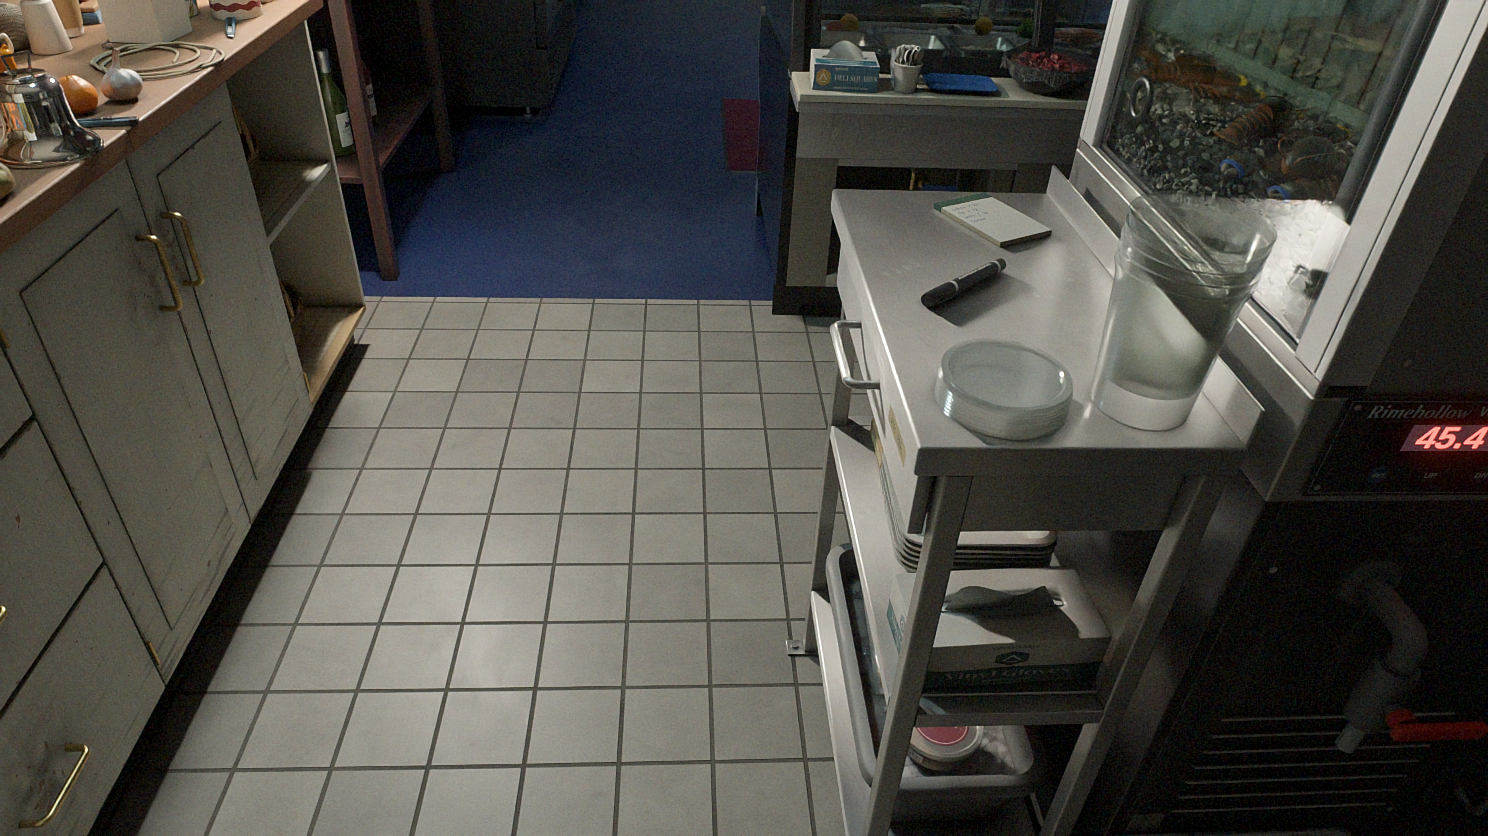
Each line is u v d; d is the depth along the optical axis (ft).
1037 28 7.783
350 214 10.637
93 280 4.275
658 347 8.611
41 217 3.804
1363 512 2.897
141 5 5.395
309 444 7.258
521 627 5.880
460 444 7.338
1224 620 3.160
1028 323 3.254
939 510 2.811
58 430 4.049
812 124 7.930
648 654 5.752
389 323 8.755
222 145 5.492
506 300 9.193
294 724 5.241
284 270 7.988
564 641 5.805
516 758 5.133
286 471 6.988
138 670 4.659
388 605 5.978
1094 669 3.518
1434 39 2.183
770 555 6.492
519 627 5.880
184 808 4.806
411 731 5.240
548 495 6.898
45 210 3.829
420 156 12.131
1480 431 2.686
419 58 12.780
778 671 5.689
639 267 9.877
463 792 4.954
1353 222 2.454
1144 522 3.001
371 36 12.759
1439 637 3.275
